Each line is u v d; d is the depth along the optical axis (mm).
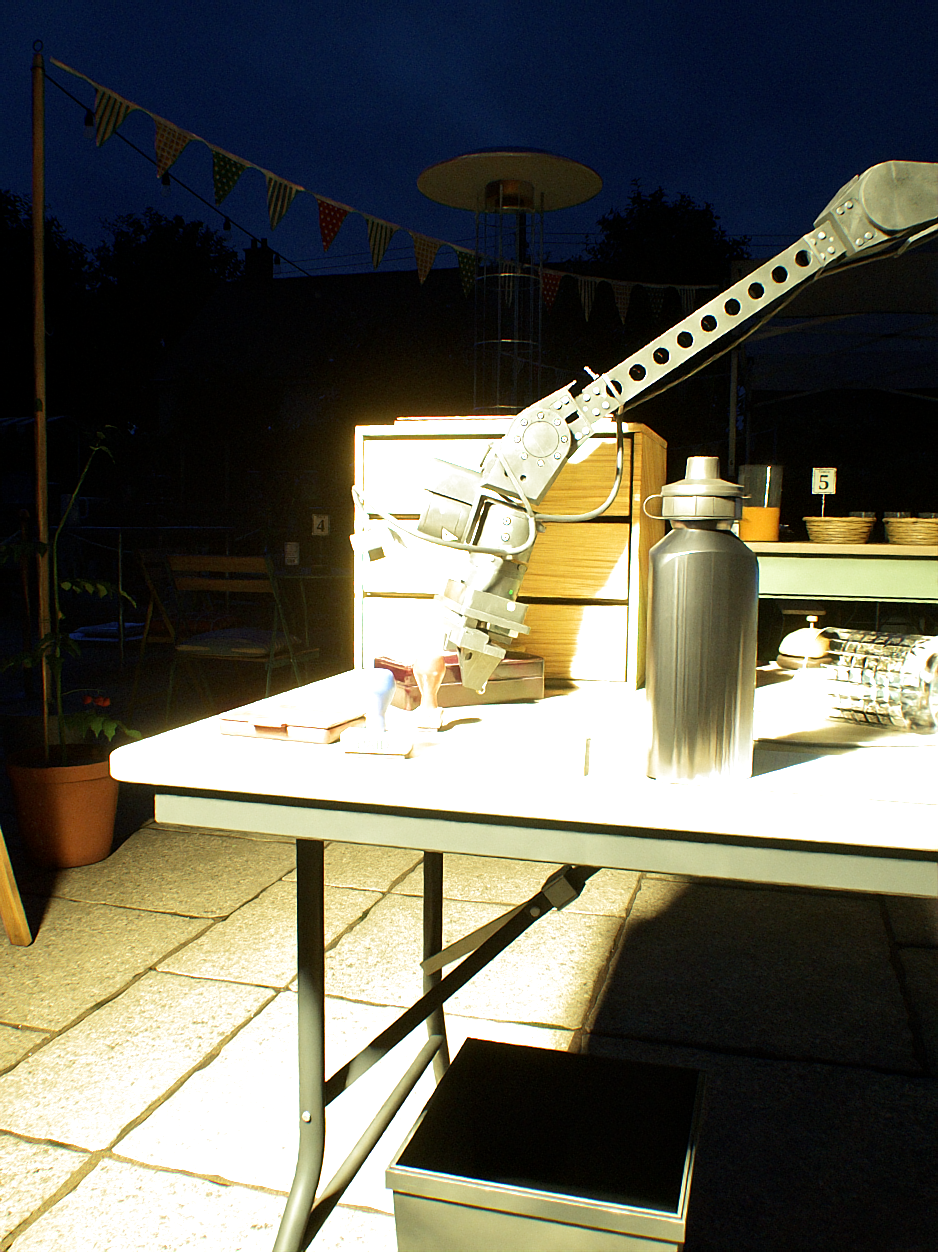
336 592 14147
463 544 952
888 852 640
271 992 2093
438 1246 989
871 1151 1563
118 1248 1330
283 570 4425
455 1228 982
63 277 29476
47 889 2654
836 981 2169
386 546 1159
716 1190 1471
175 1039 1892
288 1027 1947
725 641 696
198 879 2754
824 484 3362
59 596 12896
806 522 3024
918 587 2873
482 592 981
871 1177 1498
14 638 8271
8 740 3568
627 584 1094
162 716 5050
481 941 1191
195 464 9500
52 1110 1648
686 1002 2069
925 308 5235
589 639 1108
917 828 626
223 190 3898
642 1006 2051
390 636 1167
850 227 976
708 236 22324
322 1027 961
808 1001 2076
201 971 2186
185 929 2408
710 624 693
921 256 5222
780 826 647
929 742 830
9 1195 1430
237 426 16191
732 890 2721
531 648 1126
